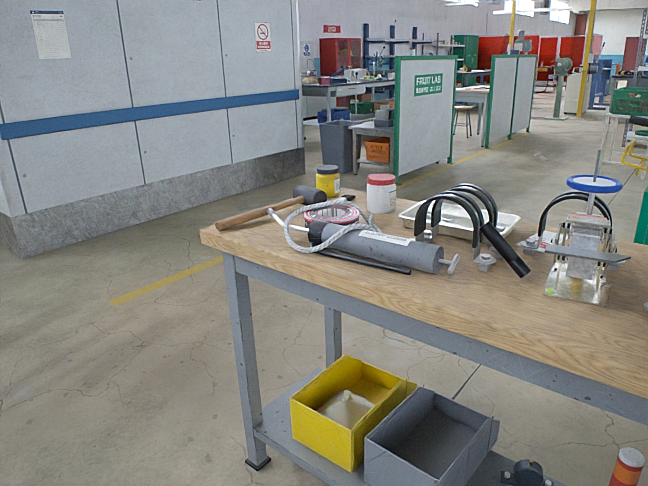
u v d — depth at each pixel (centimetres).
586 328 70.8
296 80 477.7
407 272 89.2
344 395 133.7
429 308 79.8
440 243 104.9
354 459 122.2
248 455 146.7
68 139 319.4
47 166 312.5
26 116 295.6
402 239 92.5
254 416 138.9
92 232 346.8
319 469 124.5
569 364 66.7
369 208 126.4
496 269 91.5
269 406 148.2
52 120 306.6
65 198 326.4
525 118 732.1
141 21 340.8
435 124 502.5
